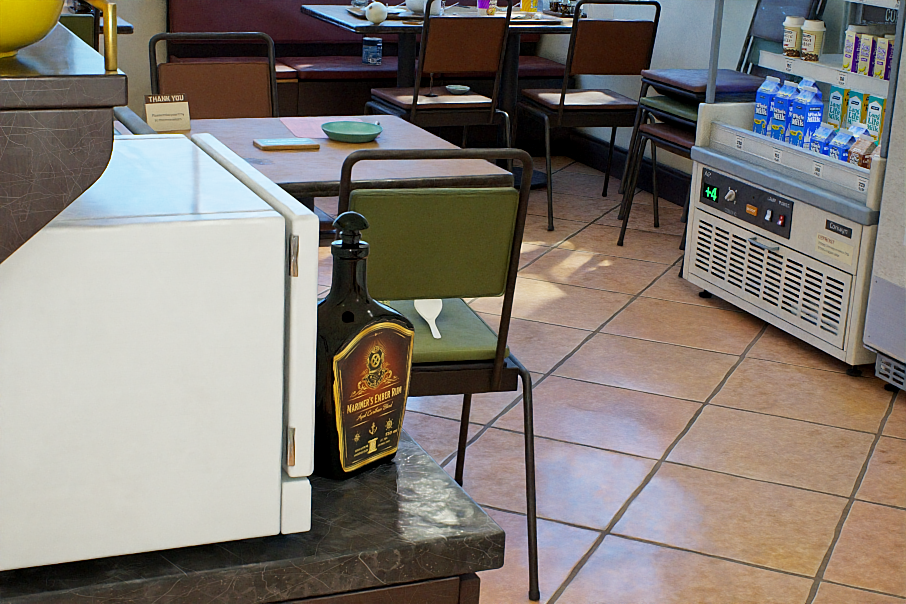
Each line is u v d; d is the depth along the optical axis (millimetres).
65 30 1192
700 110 4816
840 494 3446
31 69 986
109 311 1048
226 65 4042
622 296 4932
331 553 1154
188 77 3998
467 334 2942
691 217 4911
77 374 1052
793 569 3064
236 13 6773
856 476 3553
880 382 4219
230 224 1064
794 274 4588
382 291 2705
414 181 3119
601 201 6292
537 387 4045
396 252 2669
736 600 2923
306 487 1148
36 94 967
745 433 3789
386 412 1304
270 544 1163
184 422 1094
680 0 6199
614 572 3013
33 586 1080
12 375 1035
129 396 1072
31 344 1033
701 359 4340
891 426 3886
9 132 968
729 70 5442
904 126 3902
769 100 4761
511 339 4436
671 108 5205
